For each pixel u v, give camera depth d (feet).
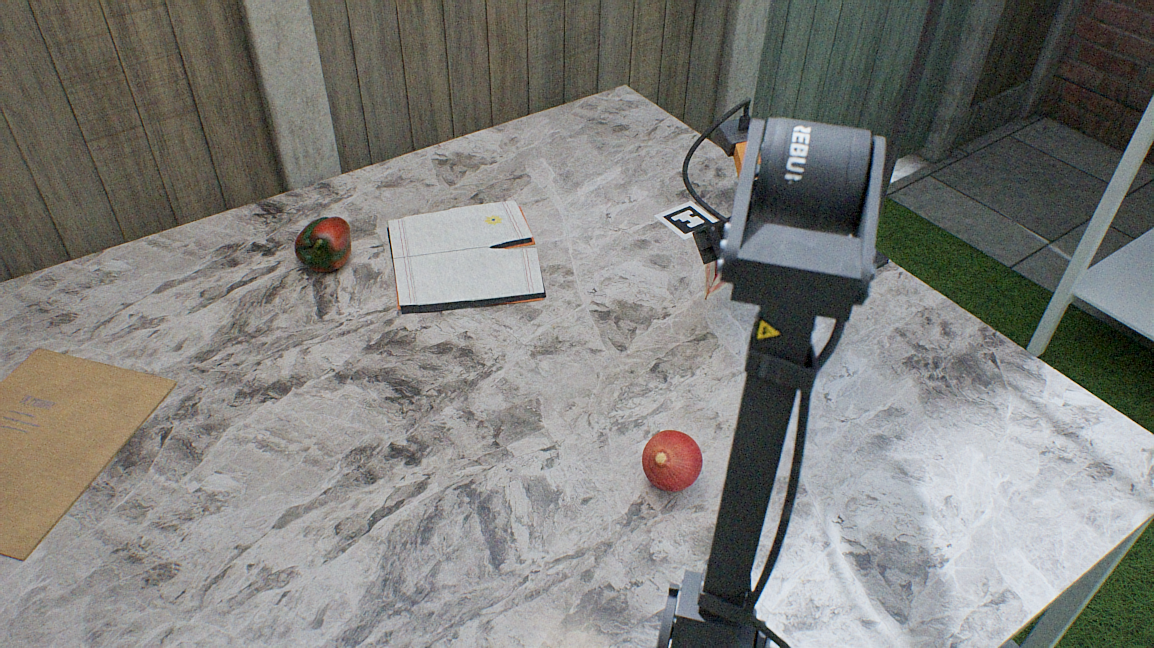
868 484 3.456
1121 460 3.571
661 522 3.304
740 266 1.640
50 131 4.193
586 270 4.412
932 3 3.600
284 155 4.884
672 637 2.277
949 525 3.320
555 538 3.243
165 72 4.362
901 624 3.015
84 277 4.295
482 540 3.231
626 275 4.389
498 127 5.438
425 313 4.149
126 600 3.024
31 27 3.912
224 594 3.048
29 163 4.211
